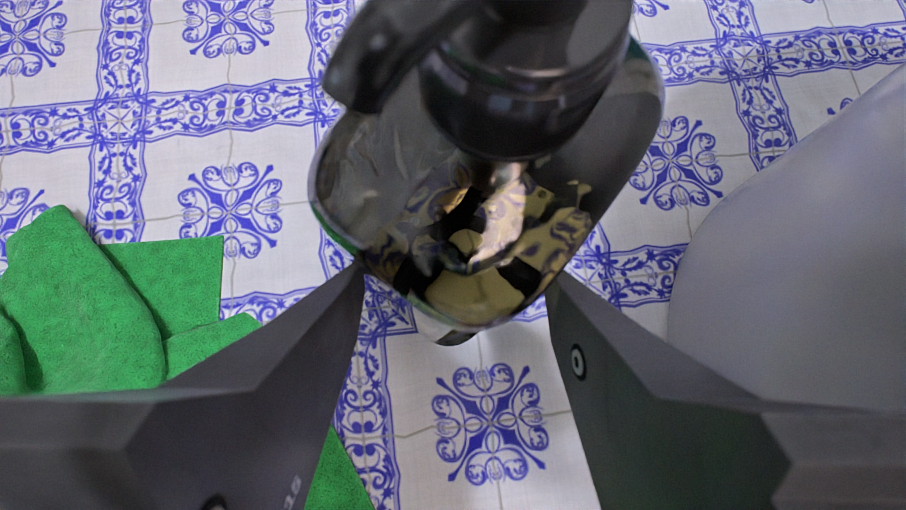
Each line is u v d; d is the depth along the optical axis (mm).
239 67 265
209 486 63
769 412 51
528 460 216
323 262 238
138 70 263
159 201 244
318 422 99
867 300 108
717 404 60
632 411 78
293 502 90
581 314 97
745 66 272
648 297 236
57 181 246
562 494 213
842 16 282
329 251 239
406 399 222
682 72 270
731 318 166
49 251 218
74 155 250
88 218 241
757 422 50
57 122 254
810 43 276
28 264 220
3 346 201
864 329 108
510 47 59
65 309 217
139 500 51
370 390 223
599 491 94
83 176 247
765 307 147
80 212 242
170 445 54
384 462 215
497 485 213
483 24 60
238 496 70
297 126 256
